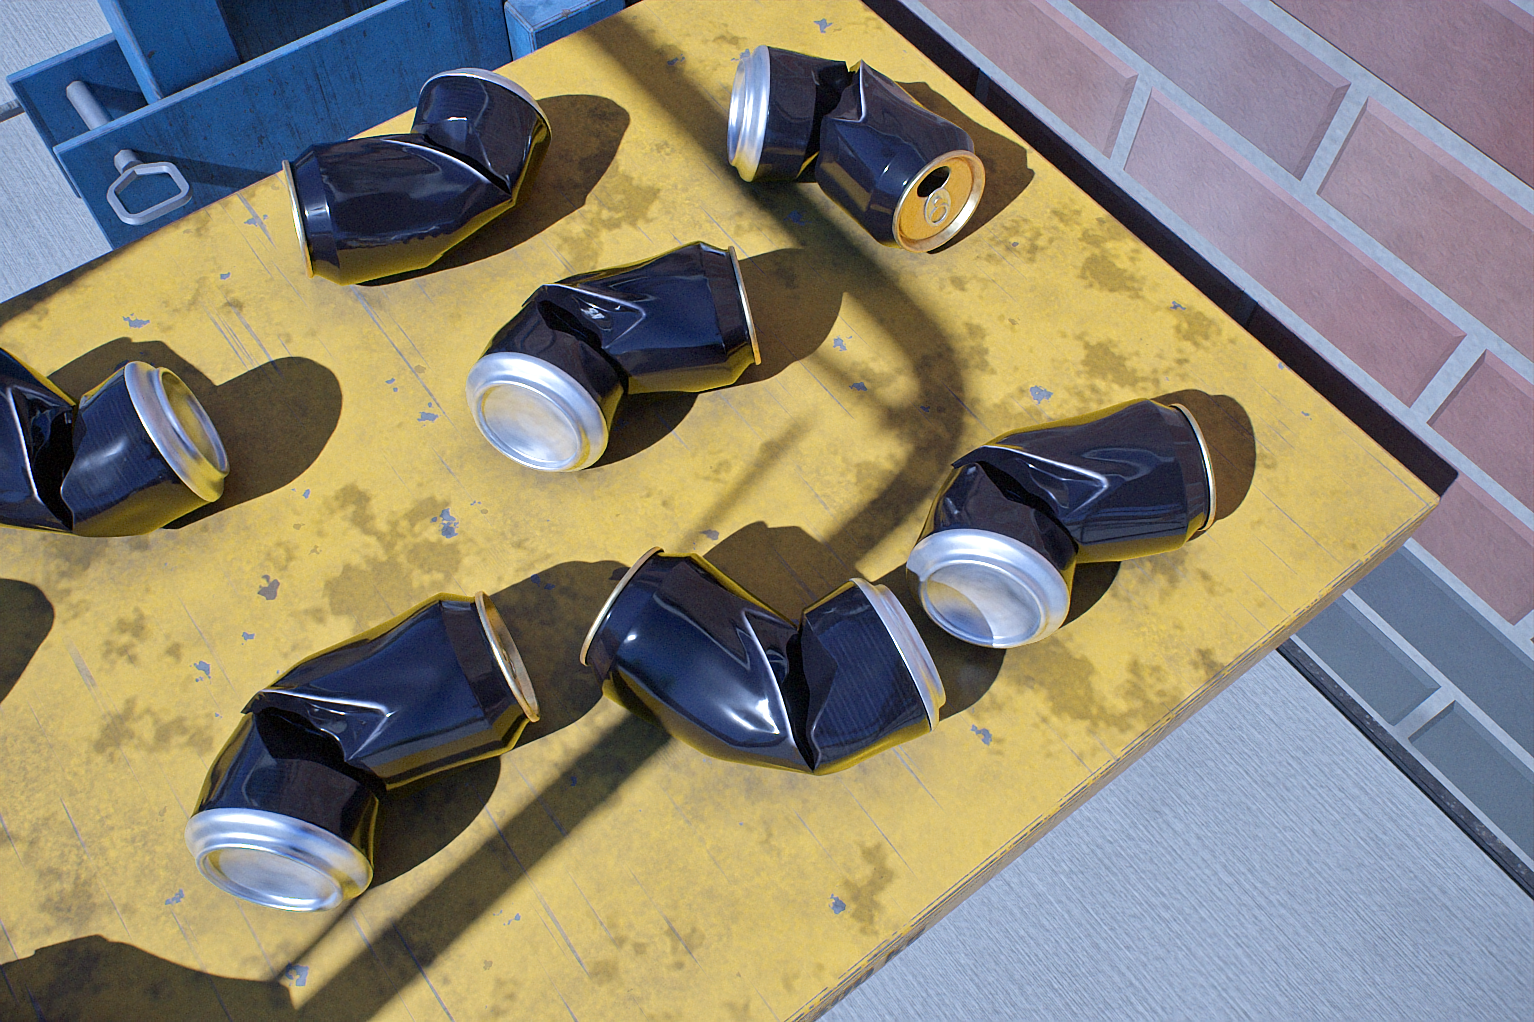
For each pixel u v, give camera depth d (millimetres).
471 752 488
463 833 510
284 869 478
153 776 519
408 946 488
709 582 500
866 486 593
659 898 499
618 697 501
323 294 643
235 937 488
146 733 528
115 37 845
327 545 572
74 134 885
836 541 578
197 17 809
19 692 535
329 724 477
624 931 492
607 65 728
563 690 540
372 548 572
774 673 491
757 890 501
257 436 600
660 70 727
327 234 598
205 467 548
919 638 491
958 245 667
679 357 574
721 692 485
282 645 548
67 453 551
